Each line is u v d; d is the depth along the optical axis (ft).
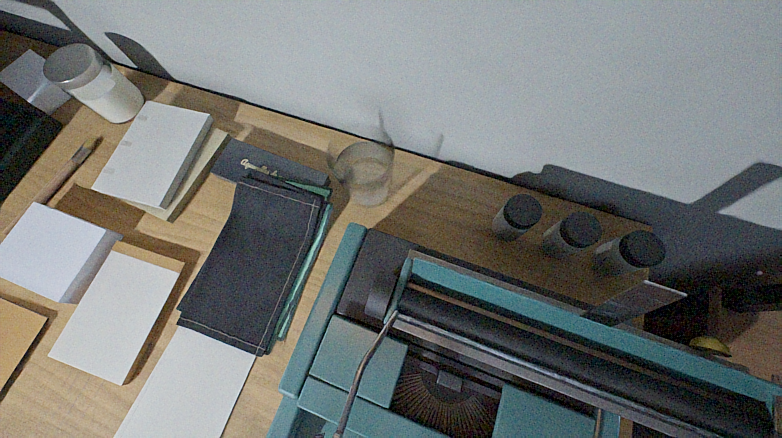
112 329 1.293
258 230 1.432
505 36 0.864
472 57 0.963
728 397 0.911
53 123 1.641
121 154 1.511
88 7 1.450
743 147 0.914
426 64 1.051
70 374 1.278
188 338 1.301
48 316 1.359
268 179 1.433
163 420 1.204
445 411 1.008
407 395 1.025
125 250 1.404
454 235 1.414
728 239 1.329
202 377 1.249
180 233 1.465
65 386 1.264
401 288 0.966
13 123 1.584
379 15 0.945
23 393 1.261
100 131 1.676
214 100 1.717
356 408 0.945
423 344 1.031
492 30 0.862
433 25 0.911
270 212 1.425
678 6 0.668
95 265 1.387
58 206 1.536
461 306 1.042
